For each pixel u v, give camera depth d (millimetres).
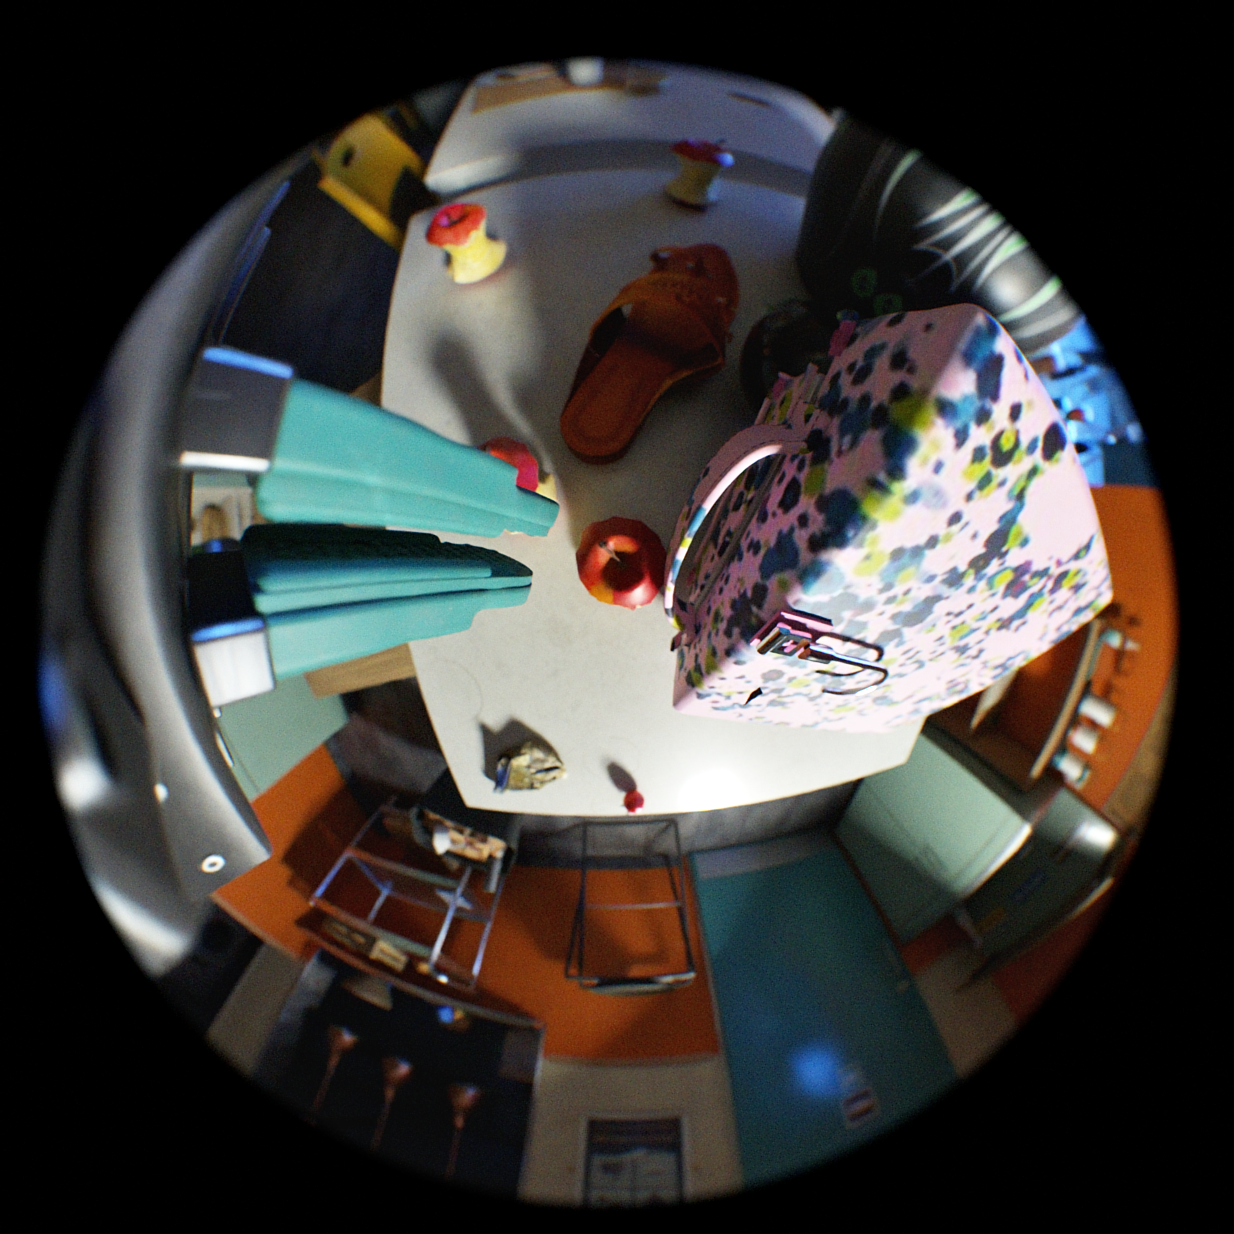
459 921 1046
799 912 939
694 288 110
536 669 263
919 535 57
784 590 95
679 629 169
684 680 184
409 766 1315
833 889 990
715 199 92
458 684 271
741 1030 480
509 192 93
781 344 97
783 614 95
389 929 891
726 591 139
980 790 487
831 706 164
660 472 207
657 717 275
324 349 628
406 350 166
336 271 446
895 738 287
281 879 666
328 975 549
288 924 565
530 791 316
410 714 1195
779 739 283
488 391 185
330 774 1231
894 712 163
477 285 146
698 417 190
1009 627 67
